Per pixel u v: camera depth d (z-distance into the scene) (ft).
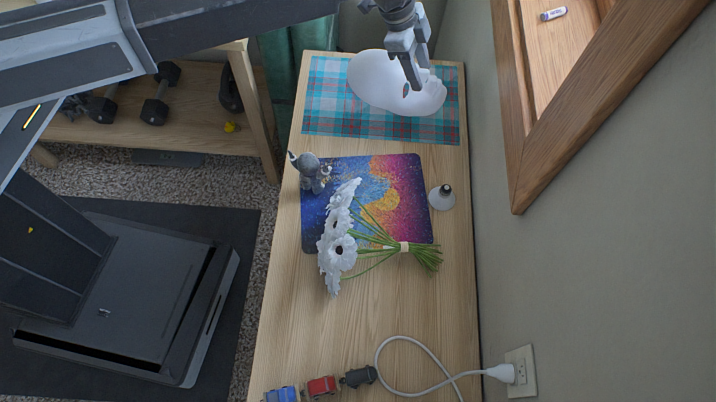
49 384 5.025
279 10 2.296
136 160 6.297
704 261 1.107
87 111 5.806
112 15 2.033
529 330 2.154
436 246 3.198
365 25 5.696
